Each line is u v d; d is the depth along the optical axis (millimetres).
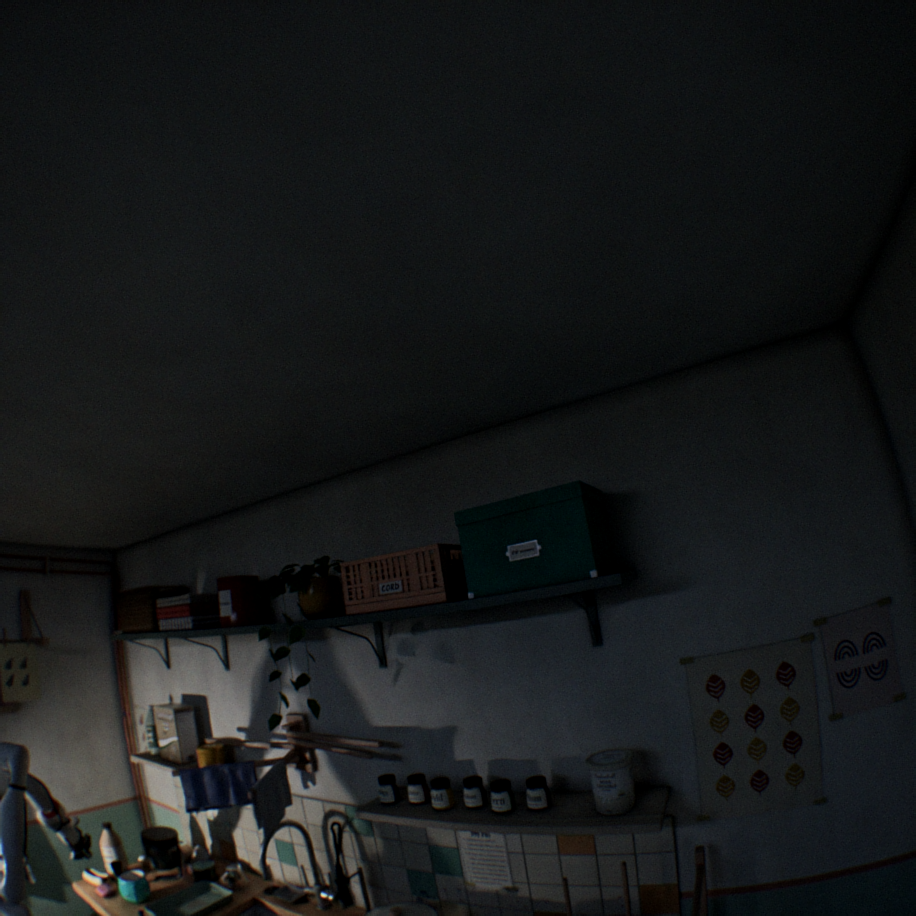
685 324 930
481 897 1134
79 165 359
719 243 675
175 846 1427
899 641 827
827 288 823
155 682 1964
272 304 678
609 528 1191
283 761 1323
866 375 950
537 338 918
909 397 760
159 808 1870
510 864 1122
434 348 897
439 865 1210
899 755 766
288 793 1270
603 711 1115
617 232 637
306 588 1359
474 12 316
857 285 813
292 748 1458
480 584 1090
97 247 473
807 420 1008
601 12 319
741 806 913
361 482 1560
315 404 1043
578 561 992
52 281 496
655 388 1192
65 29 224
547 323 867
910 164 471
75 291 530
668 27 331
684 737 1016
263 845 1211
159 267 542
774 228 639
